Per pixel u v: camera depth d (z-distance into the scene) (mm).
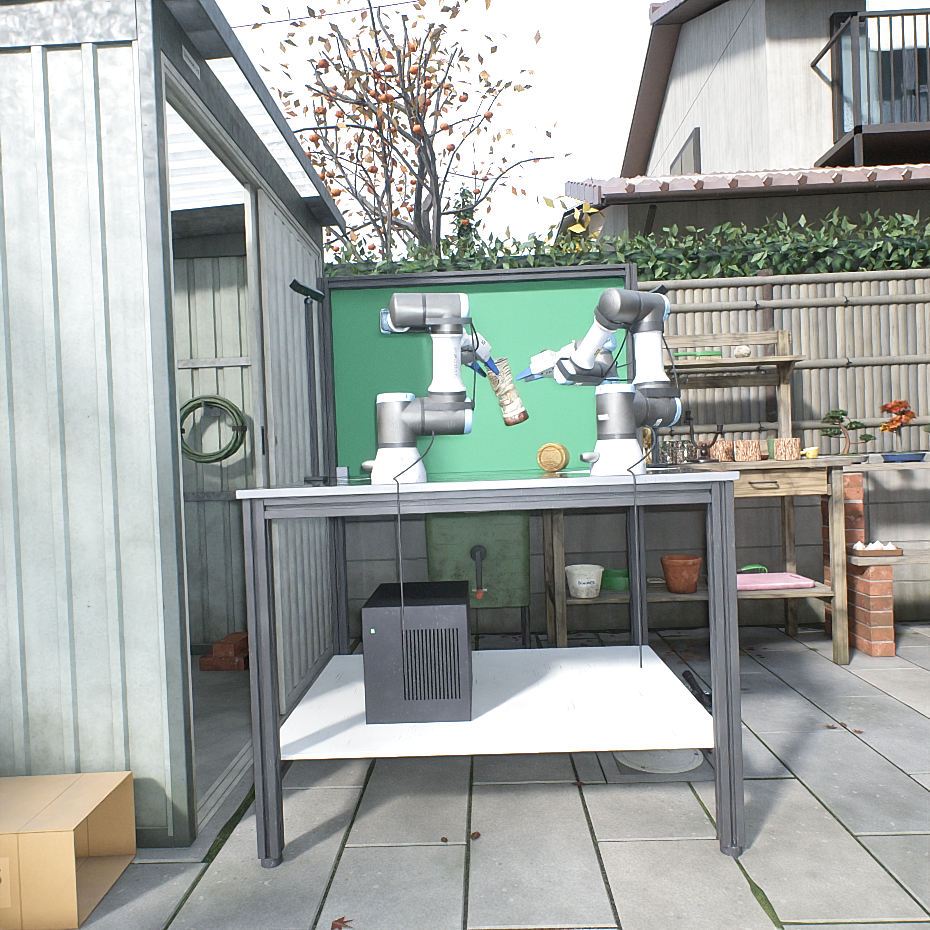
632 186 5398
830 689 2605
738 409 3580
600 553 3586
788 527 3343
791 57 7332
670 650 3184
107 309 1677
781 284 3563
